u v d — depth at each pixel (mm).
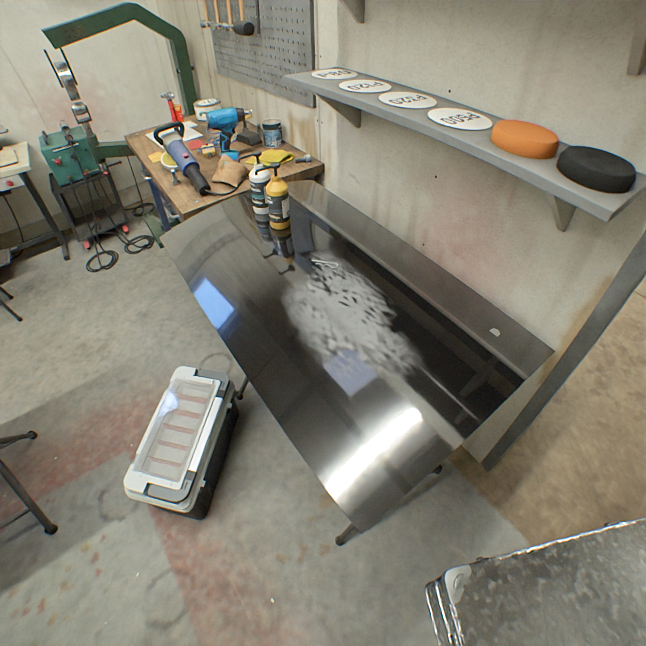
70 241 2687
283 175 1421
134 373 1821
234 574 1197
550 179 571
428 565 1218
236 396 1712
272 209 1056
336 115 1295
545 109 705
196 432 1297
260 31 1405
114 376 1803
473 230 1027
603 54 581
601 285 769
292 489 1431
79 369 1827
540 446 1531
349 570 1213
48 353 1898
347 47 1087
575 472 1436
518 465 1476
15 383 1751
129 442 1550
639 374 1783
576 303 842
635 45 504
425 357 773
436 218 1128
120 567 1196
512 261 958
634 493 1362
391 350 788
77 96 1855
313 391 741
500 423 1277
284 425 708
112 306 2168
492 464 1414
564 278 844
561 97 668
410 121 762
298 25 1199
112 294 2245
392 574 1201
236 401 1722
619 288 732
